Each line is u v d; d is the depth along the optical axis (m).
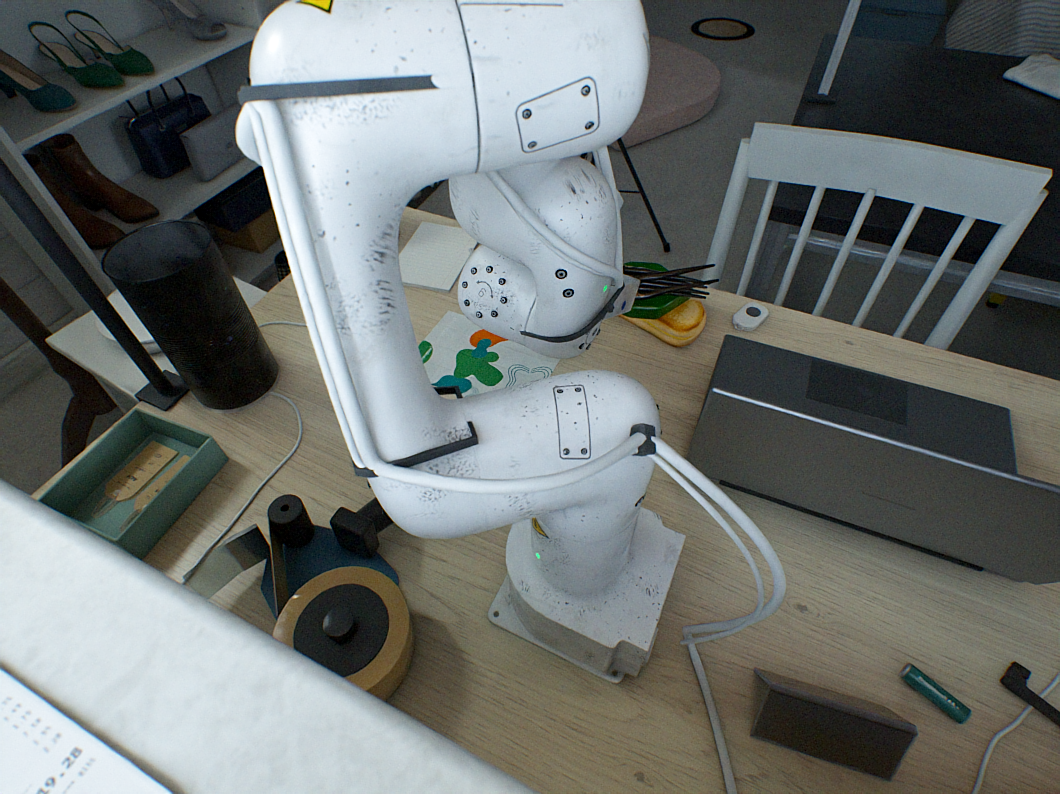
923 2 2.530
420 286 0.828
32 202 0.515
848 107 1.231
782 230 1.036
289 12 0.218
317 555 0.561
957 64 1.361
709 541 0.568
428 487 0.272
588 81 0.237
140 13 1.669
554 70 0.231
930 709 0.469
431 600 0.537
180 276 0.549
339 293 0.245
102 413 1.472
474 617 0.526
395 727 0.197
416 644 0.512
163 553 0.574
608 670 0.486
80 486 0.602
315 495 0.613
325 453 0.647
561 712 0.474
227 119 1.753
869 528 0.547
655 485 0.610
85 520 0.595
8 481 1.511
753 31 3.449
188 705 0.202
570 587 0.446
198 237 0.613
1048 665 0.488
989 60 1.372
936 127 1.164
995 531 0.439
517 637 0.513
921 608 0.521
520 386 0.339
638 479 0.340
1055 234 0.925
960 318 0.882
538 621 0.469
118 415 1.647
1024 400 0.672
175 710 0.201
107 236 1.519
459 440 0.297
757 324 0.753
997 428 0.629
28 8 1.439
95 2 1.561
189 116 1.768
